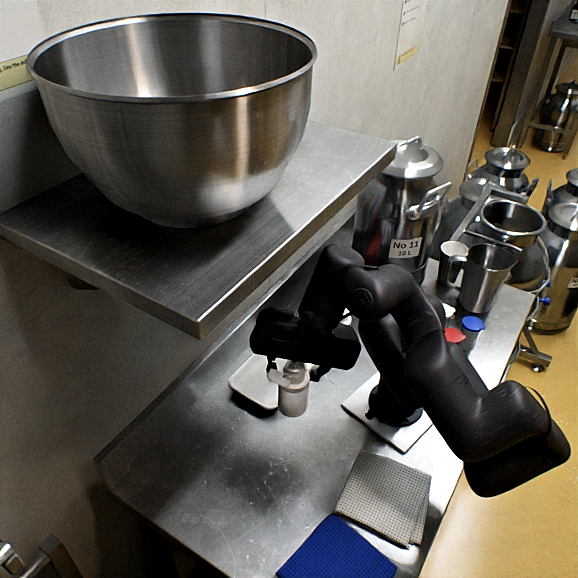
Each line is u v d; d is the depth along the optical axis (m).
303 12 1.132
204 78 0.786
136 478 1.057
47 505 0.994
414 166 1.270
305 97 0.598
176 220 0.666
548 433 0.752
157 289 0.579
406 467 1.067
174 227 0.673
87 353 0.938
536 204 3.643
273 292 1.350
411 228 1.342
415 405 0.919
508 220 1.992
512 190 2.815
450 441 0.782
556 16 4.147
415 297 0.866
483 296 1.400
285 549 0.953
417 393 0.794
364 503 1.011
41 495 0.969
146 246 0.640
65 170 0.760
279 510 1.009
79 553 1.144
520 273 1.802
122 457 1.028
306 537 0.970
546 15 3.739
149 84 0.772
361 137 0.889
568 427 2.236
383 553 0.950
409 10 1.607
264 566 0.931
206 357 1.175
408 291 0.852
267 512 1.006
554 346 2.601
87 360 0.944
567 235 2.366
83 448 1.025
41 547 0.932
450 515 1.935
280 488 1.044
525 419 0.736
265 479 1.059
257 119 0.540
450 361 0.785
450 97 2.367
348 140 0.879
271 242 0.650
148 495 1.030
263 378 1.256
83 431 1.006
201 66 0.778
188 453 1.102
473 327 1.290
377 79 1.598
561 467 2.091
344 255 0.832
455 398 0.767
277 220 0.688
